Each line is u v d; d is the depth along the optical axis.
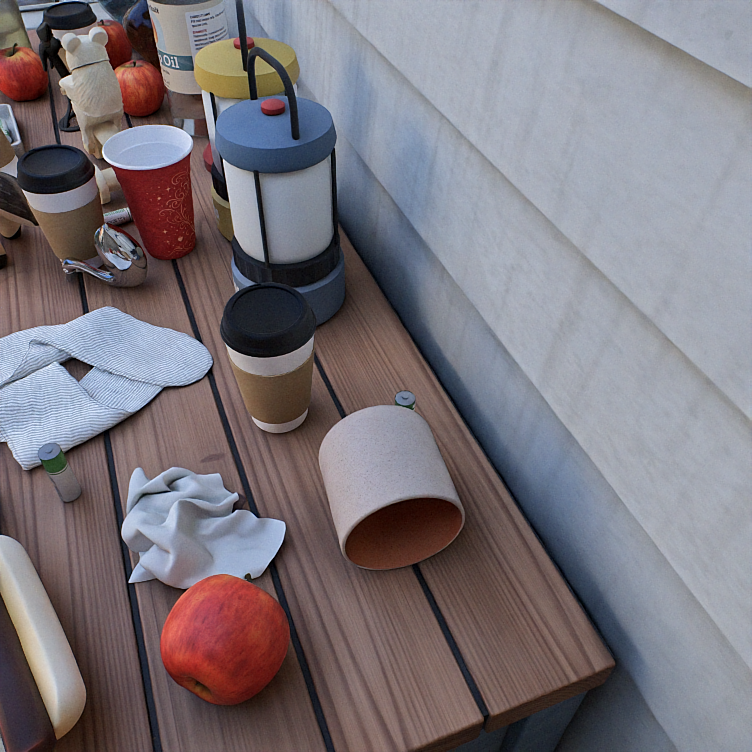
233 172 0.536
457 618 0.441
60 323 0.633
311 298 0.603
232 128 0.521
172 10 0.772
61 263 0.653
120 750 0.386
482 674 0.417
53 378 0.562
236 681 0.367
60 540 0.478
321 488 0.510
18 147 0.828
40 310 0.646
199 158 0.844
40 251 0.710
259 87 0.601
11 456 0.528
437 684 0.413
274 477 0.516
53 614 0.410
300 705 0.404
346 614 0.443
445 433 0.547
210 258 0.704
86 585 0.455
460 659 0.426
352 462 0.435
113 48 0.985
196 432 0.546
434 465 0.436
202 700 0.405
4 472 0.517
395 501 0.408
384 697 0.407
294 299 0.493
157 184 0.632
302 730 0.394
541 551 0.475
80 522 0.488
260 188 0.531
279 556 0.471
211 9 0.786
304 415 0.546
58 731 0.361
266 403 0.510
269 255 0.574
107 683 0.412
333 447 0.453
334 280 0.612
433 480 0.424
